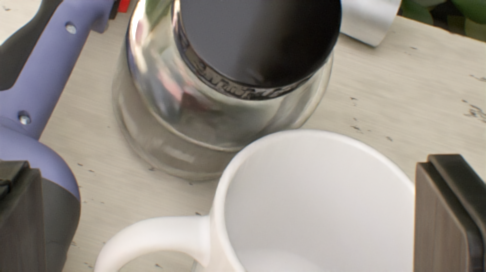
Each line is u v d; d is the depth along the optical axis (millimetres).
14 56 400
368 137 484
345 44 523
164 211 435
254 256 417
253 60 312
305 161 367
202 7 313
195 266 357
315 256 411
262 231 404
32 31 410
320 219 393
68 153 445
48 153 360
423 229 157
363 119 491
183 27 311
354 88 504
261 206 387
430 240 151
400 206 355
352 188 372
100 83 475
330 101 495
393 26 539
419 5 618
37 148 359
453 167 152
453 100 511
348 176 368
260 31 314
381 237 372
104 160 447
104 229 423
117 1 439
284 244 413
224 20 313
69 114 460
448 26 643
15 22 491
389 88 508
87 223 424
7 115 384
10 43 406
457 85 518
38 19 418
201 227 335
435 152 485
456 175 148
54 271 341
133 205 434
